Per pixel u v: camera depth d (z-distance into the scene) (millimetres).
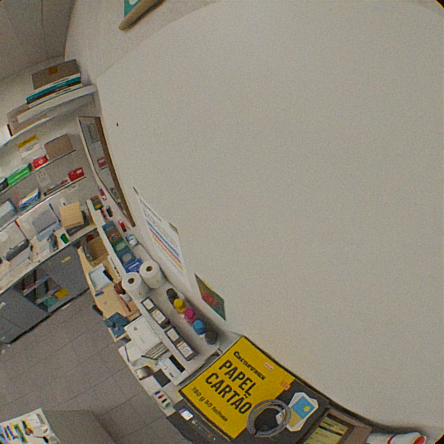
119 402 1052
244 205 162
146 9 105
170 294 624
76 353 1364
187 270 436
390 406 93
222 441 465
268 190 132
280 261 162
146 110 202
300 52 61
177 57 118
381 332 97
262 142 114
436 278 52
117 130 334
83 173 1722
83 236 1574
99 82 295
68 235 1643
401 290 76
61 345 1378
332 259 116
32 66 683
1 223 1059
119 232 1125
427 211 51
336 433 172
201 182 194
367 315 106
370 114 56
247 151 128
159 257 666
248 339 387
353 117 64
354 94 57
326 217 106
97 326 1693
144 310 698
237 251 211
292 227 132
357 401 162
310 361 216
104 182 1170
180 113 158
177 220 308
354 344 129
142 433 819
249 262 204
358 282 104
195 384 293
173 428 924
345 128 70
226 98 113
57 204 1780
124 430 798
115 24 164
